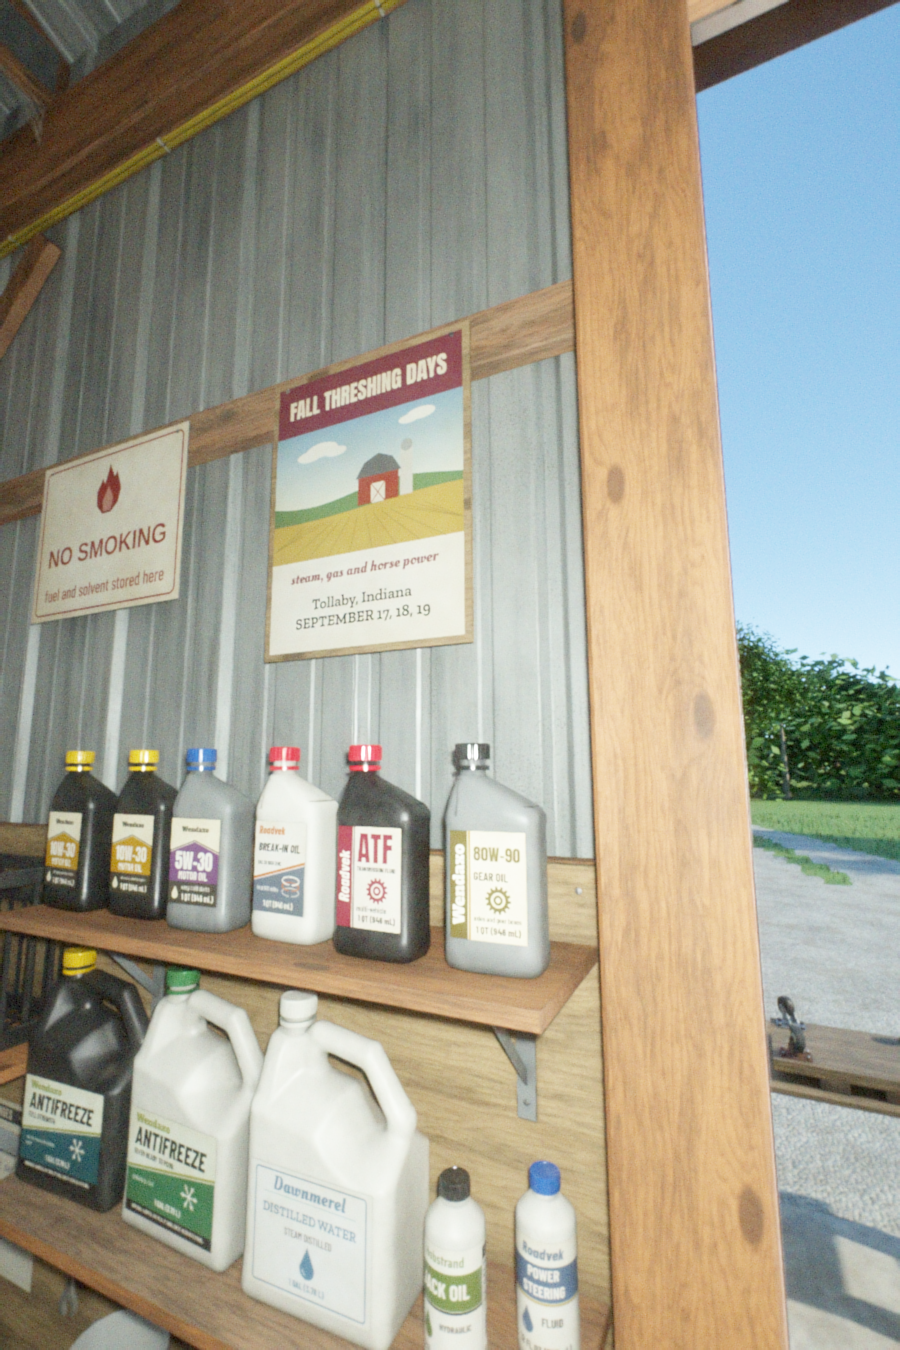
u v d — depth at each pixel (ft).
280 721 3.443
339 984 2.026
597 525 2.167
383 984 1.956
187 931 2.585
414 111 3.598
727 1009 1.797
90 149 4.979
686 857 1.899
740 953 1.801
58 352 5.008
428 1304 1.965
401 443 3.138
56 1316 3.365
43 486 4.598
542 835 2.095
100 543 4.181
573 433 2.882
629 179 2.288
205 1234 2.341
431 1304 1.953
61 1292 3.372
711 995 1.820
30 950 3.373
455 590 2.884
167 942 2.422
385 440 3.186
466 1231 1.968
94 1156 2.661
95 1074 2.781
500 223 3.223
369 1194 2.060
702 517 2.011
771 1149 1.718
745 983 1.786
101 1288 2.310
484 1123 2.468
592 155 2.371
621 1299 1.821
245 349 4.057
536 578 2.872
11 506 4.761
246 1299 2.208
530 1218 2.019
